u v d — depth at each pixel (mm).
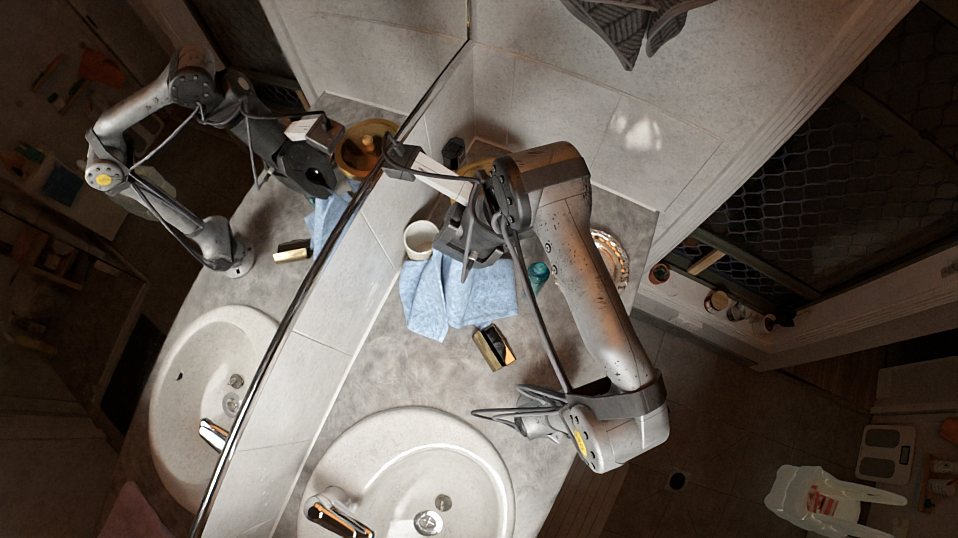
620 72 606
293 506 678
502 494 684
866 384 1433
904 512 952
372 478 693
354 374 776
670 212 888
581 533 1294
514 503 683
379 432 723
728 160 650
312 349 593
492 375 776
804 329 1022
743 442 1392
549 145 320
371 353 791
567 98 713
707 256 1142
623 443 287
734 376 1493
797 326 1067
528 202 306
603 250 862
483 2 588
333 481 687
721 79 509
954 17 252
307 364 593
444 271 745
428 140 703
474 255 529
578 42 589
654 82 588
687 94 573
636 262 854
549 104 750
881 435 1234
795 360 1218
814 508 1108
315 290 535
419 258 769
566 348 793
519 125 853
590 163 862
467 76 733
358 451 709
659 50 526
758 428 1407
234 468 459
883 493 801
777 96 472
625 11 450
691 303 1262
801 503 1043
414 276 806
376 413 750
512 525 664
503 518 667
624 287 818
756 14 381
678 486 1347
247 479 504
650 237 874
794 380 1468
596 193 911
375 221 638
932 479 870
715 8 410
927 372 1130
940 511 803
